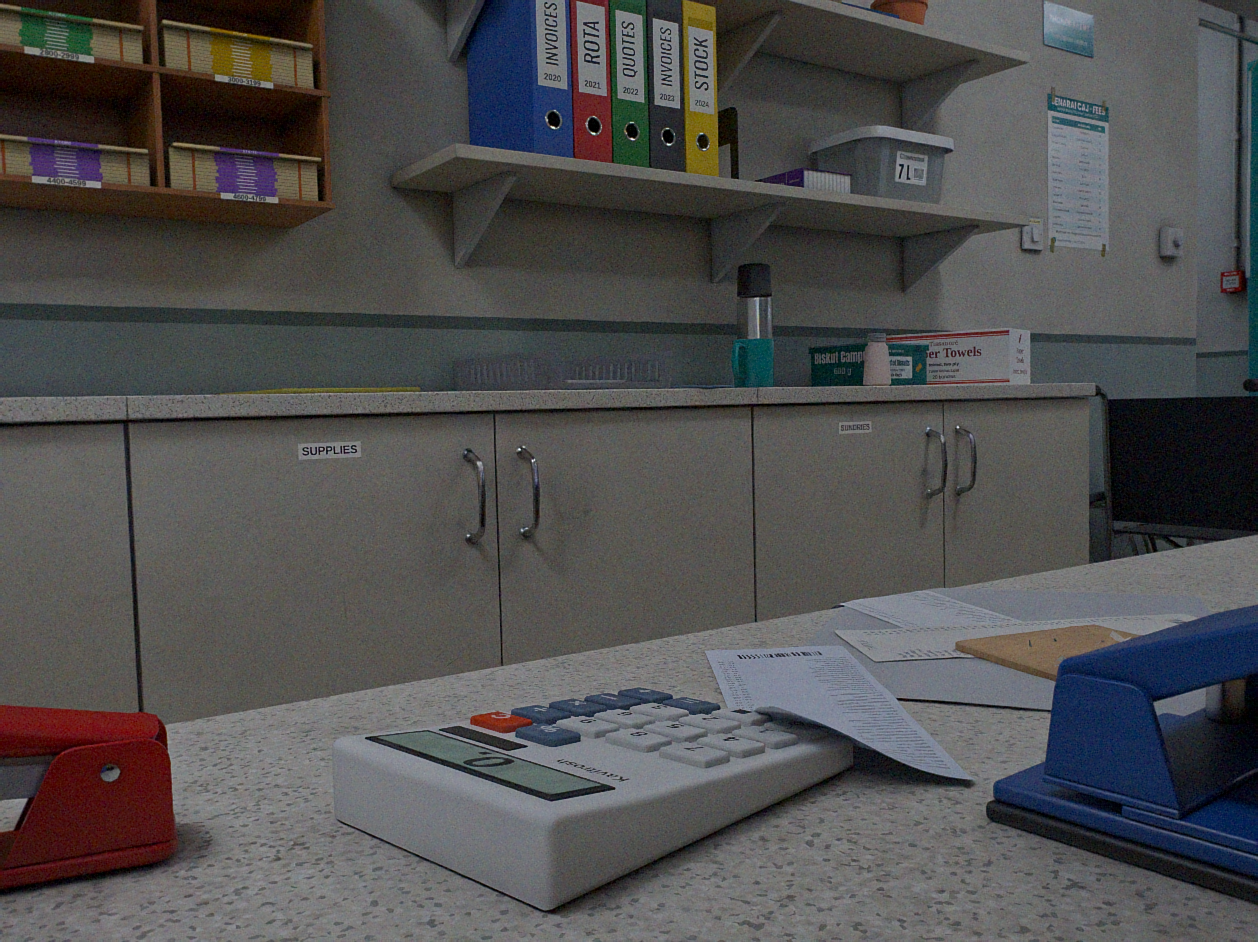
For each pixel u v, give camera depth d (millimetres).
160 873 313
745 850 319
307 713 477
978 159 2910
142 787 315
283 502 1505
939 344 2530
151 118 1574
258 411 1466
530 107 1851
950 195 2851
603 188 2039
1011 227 2627
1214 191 4762
